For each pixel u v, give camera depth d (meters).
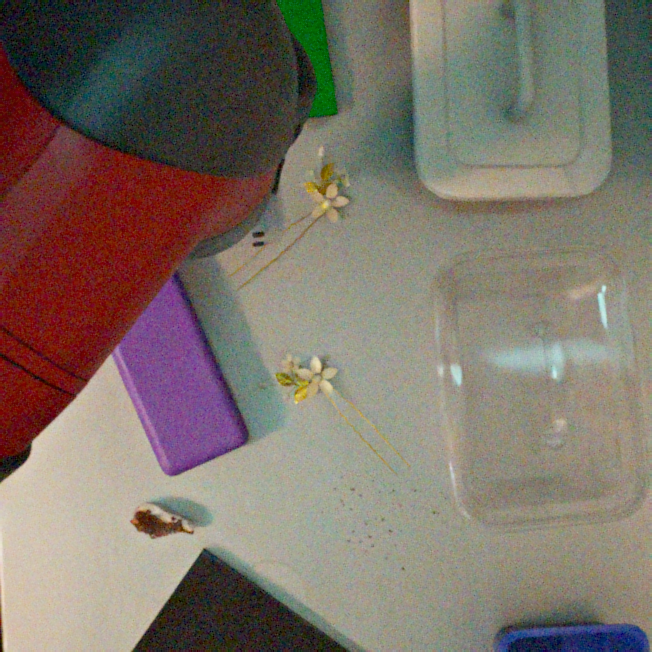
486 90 0.623
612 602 0.673
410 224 0.685
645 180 0.701
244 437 0.631
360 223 0.682
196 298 0.668
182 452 0.625
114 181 0.267
